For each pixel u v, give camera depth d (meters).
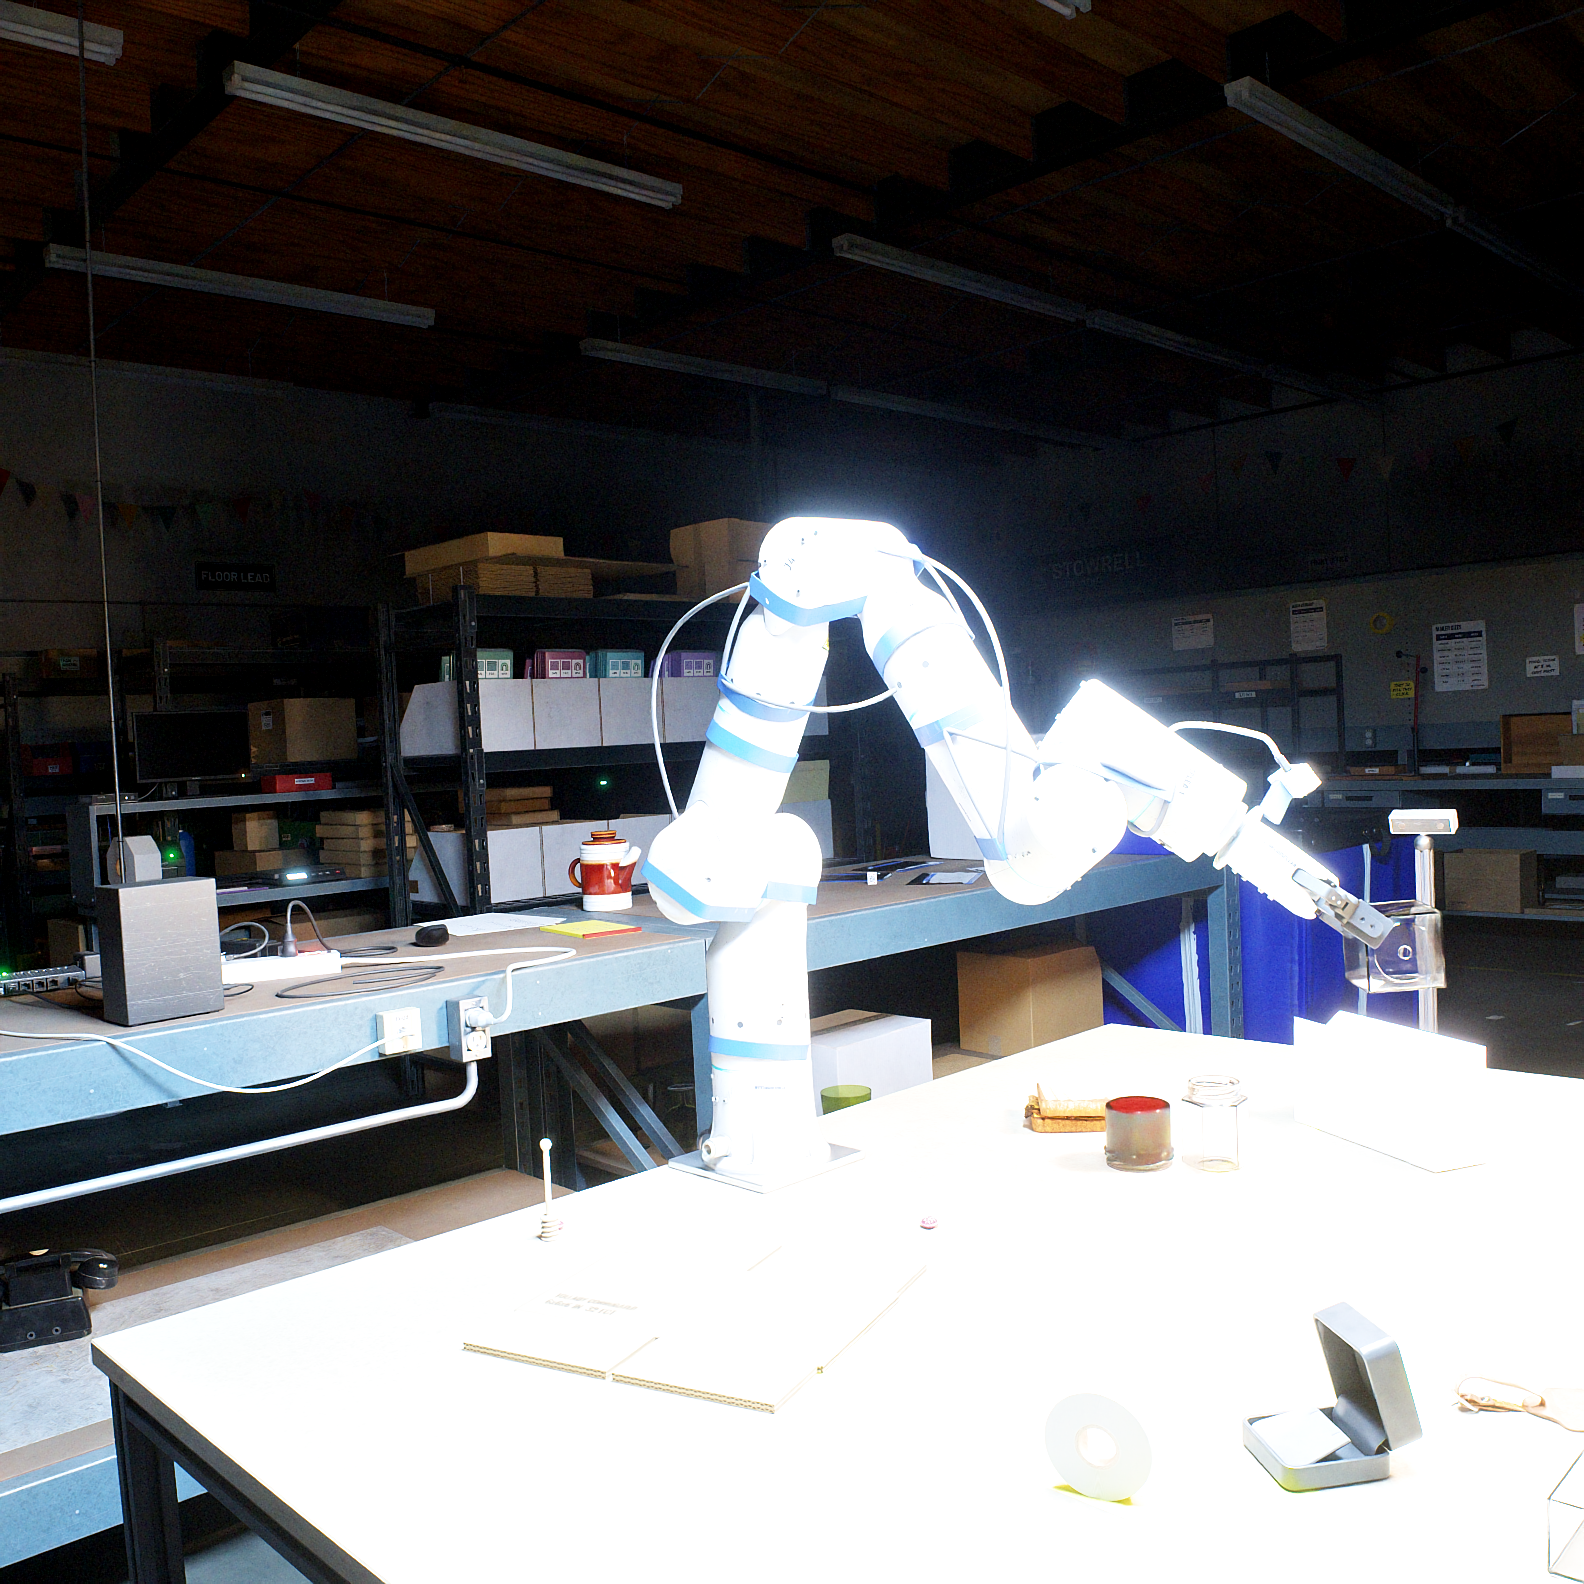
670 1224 1.564
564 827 5.215
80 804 5.723
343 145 7.229
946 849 4.094
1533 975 6.435
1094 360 12.296
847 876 3.706
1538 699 7.173
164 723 5.881
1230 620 8.418
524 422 12.452
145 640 11.402
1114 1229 1.475
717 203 8.710
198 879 2.130
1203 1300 1.279
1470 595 7.389
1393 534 13.938
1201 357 11.255
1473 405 13.282
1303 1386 1.099
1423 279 10.230
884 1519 0.945
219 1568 2.179
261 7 6.081
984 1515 0.943
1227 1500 0.942
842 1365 1.187
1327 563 14.457
